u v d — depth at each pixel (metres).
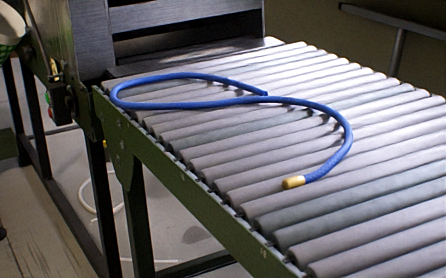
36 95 1.973
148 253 1.280
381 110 1.029
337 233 0.718
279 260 0.696
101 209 1.433
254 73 1.233
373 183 0.815
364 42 2.336
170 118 1.061
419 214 0.750
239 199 0.810
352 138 0.917
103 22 1.275
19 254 1.739
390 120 0.990
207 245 1.726
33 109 1.983
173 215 1.877
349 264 0.673
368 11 2.175
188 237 1.767
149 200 1.964
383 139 0.937
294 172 0.857
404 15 2.121
